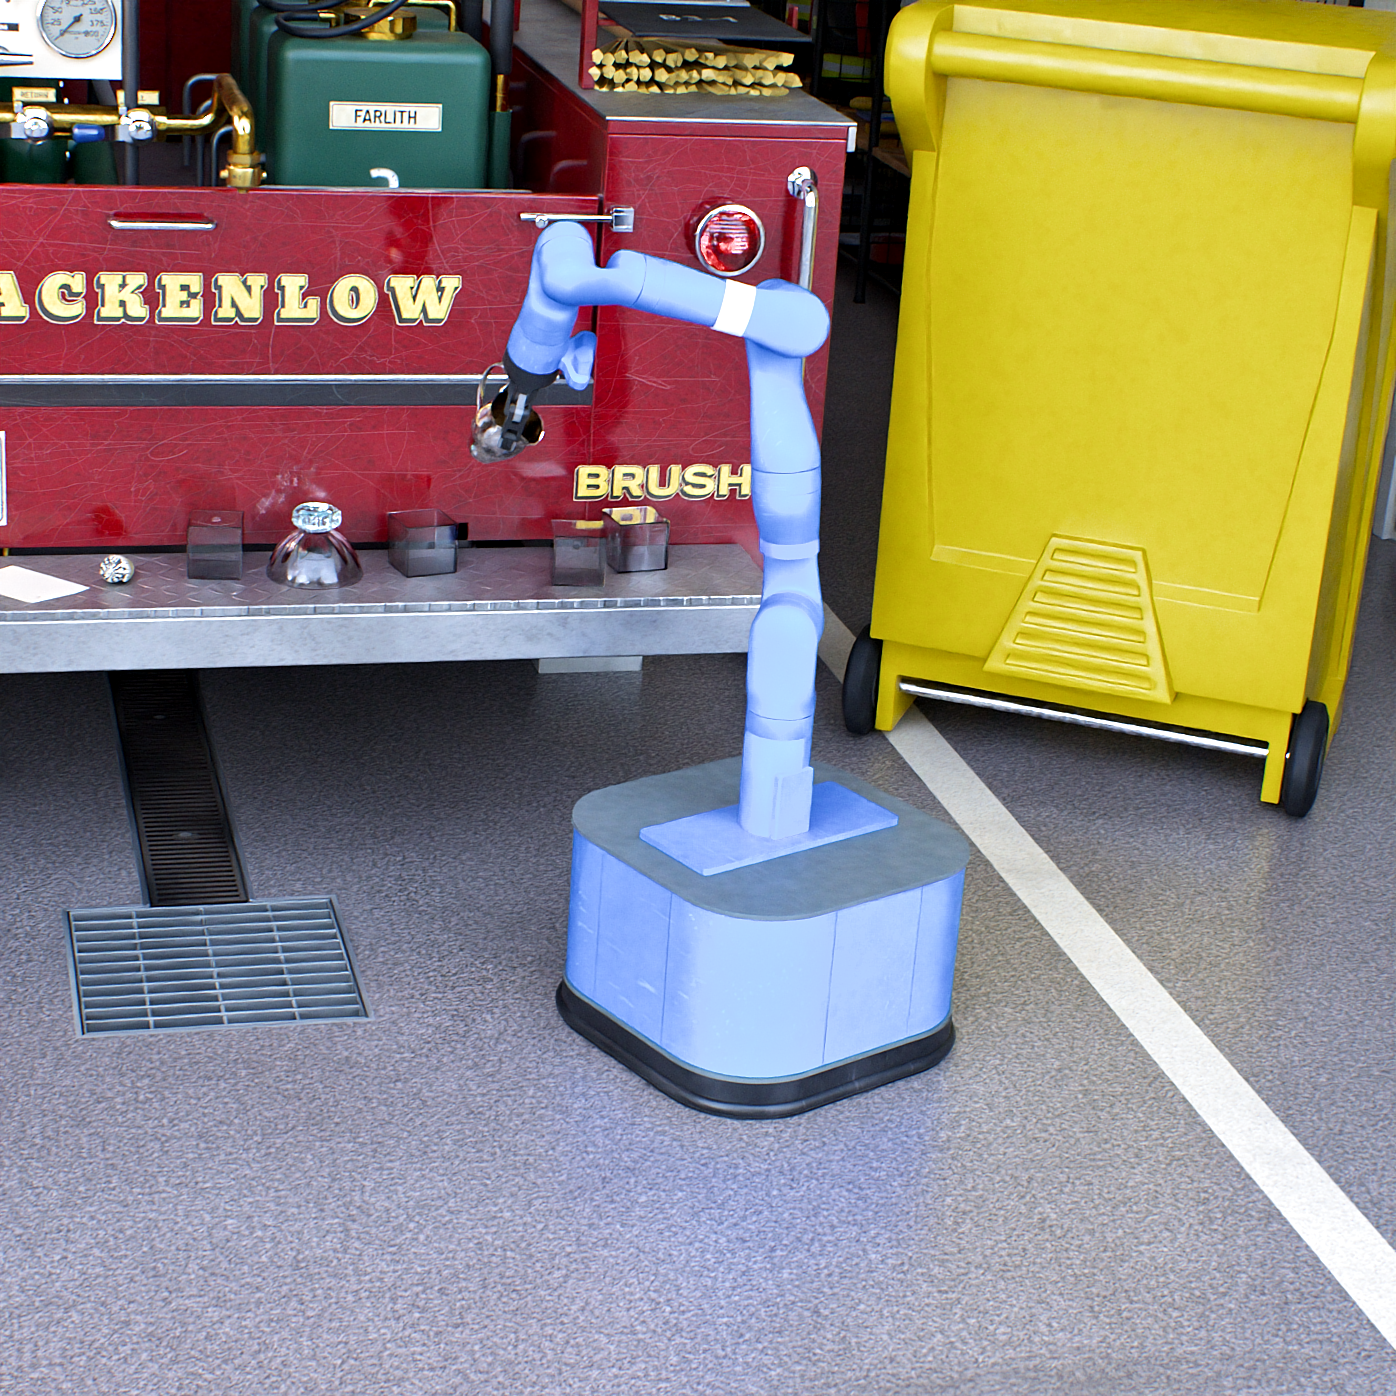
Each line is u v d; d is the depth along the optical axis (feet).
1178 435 15.186
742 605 13.474
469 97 14.056
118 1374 10.143
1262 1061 13.020
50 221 12.771
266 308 13.171
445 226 13.253
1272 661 15.367
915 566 15.858
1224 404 15.048
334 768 15.491
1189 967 13.896
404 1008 12.920
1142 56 14.241
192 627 12.792
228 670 16.771
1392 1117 12.604
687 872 12.190
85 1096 11.974
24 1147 11.554
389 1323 10.560
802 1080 12.195
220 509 13.462
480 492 13.772
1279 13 15.251
